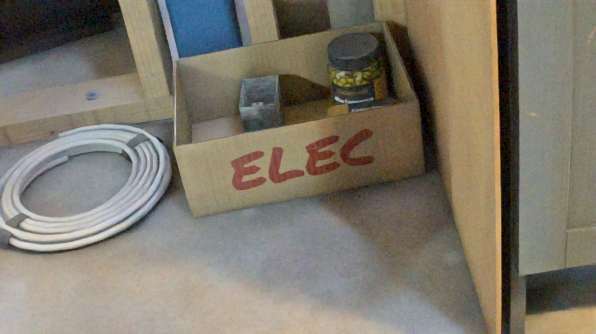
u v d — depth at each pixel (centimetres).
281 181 112.3
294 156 110.4
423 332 93.2
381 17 125.8
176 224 114.2
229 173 110.9
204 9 125.5
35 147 134.4
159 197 117.2
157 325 100.3
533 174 75.9
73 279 108.8
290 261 105.3
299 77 128.8
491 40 67.3
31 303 106.5
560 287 94.9
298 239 108.2
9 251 115.2
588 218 79.6
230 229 111.7
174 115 113.8
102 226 112.1
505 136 78.2
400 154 111.7
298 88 129.9
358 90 120.5
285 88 129.7
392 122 108.9
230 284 103.8
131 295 104.9
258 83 126.4
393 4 124.6
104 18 160.6
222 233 111.3
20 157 132.9
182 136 116.9
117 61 152.0
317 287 101.2
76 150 129.6
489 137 74.5
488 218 81.2
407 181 113.7
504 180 81.8
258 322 98.3
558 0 66.3
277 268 104.7
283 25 135.8
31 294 107.8
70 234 111.5
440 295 97.1
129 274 107.9
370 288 99.7
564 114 72.4
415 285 98.9
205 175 110.7
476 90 77.2
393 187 113.2
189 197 112.4
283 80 128.9
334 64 120.0
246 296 101.8
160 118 133.9
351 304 98.2
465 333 92.1
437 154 113.0
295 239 108.3
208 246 109.8
